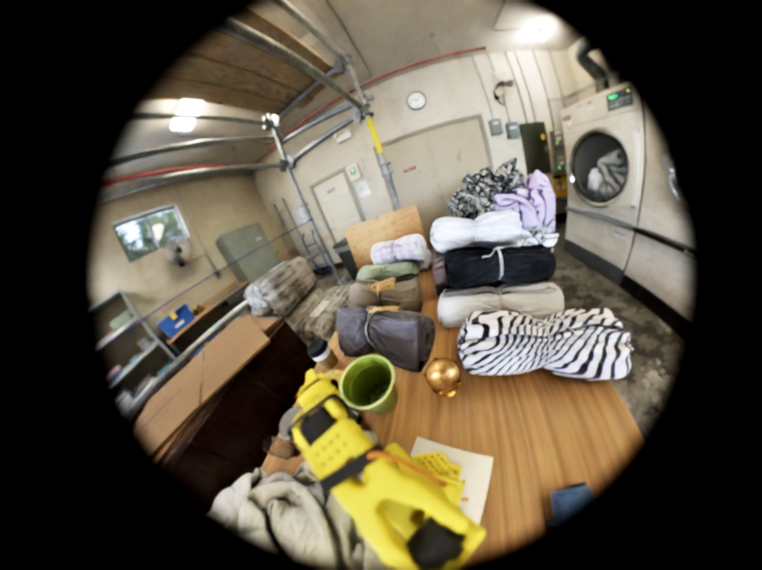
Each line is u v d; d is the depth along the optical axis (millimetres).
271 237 3590
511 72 1309
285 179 3032
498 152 2092
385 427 264
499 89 1393
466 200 978
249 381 423
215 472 172
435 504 53
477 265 395
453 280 429
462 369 329
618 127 410
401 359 380
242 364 387
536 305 336
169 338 1184
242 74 501
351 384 301
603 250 954
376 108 2103
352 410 315
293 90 914
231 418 311
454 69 1525
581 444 103
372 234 1450
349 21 647
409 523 56
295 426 116
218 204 2318
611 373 123
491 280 400
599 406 128
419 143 2304
